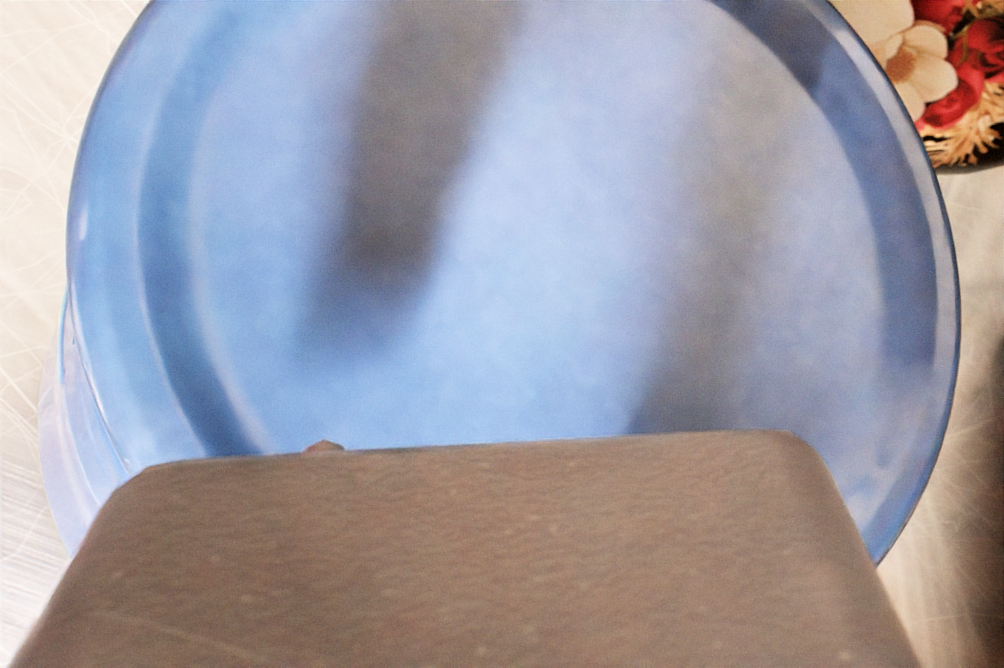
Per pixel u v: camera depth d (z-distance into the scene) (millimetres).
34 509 267
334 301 203
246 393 195
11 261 276
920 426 235
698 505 73
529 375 212
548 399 213
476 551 68
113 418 187
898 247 245
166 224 195
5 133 281
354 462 77
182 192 197
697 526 71
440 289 210
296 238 203
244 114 204
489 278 213
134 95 196
